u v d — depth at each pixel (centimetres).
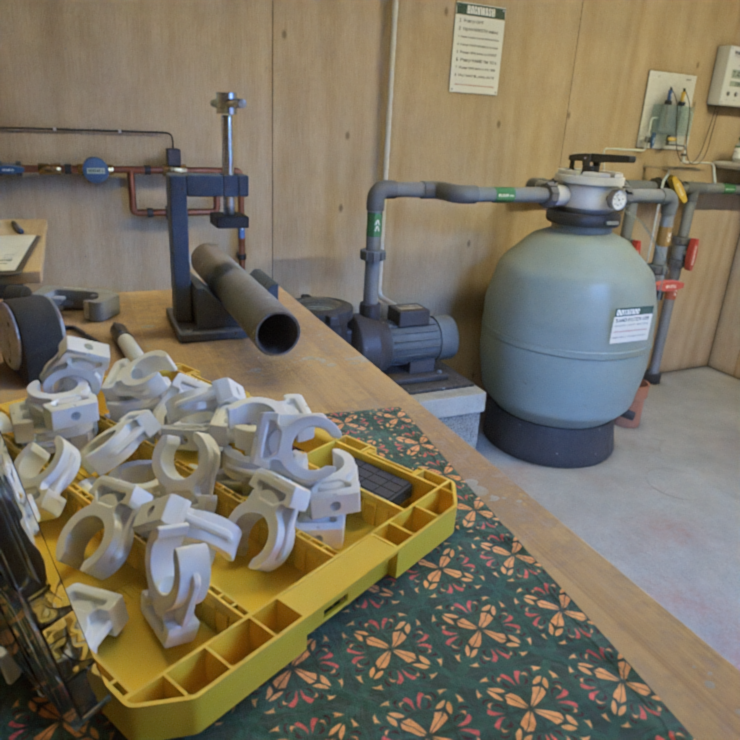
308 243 232.9
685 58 273.8
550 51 246.2
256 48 203.2
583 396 221.4
